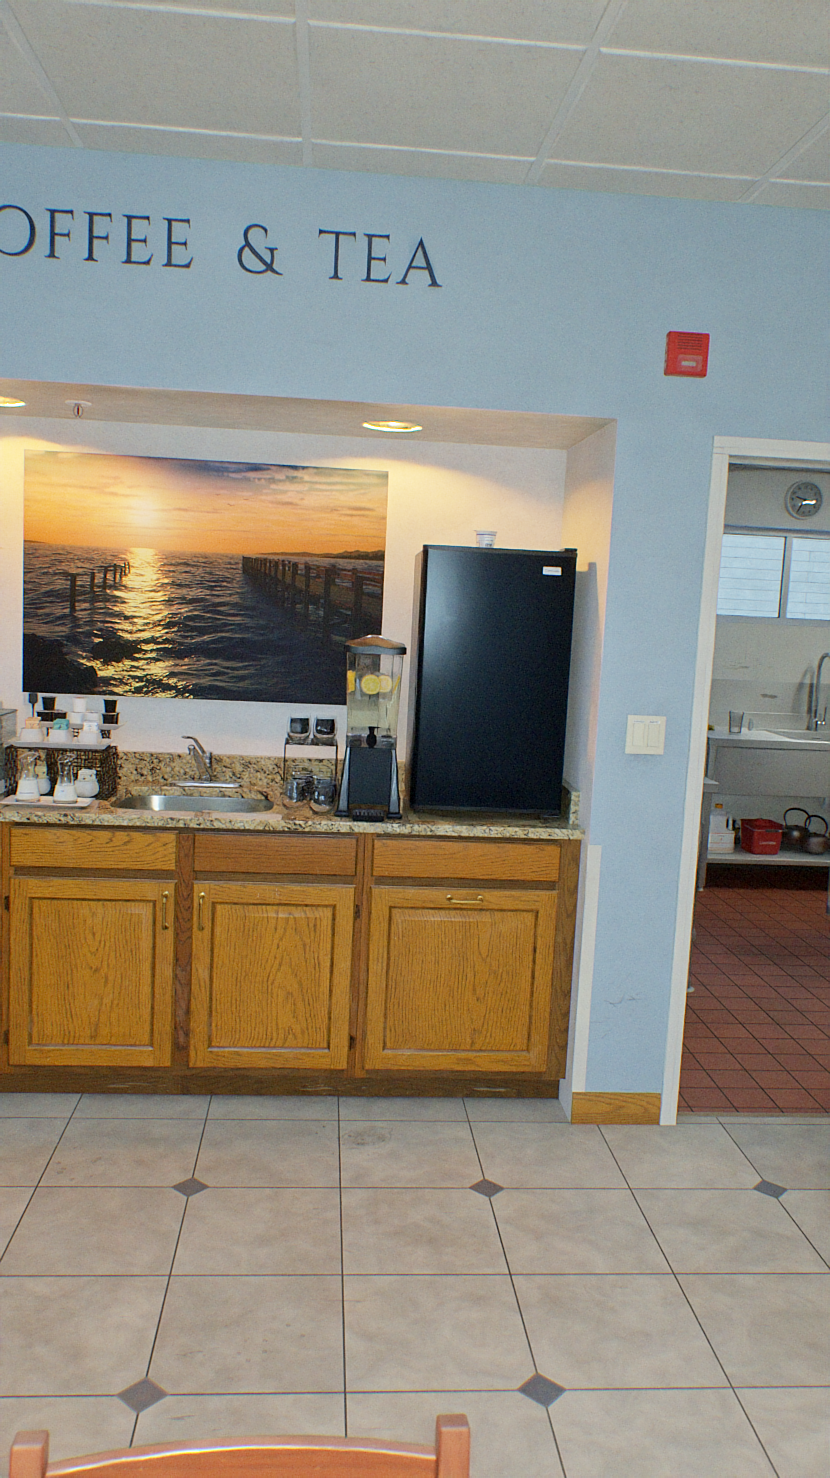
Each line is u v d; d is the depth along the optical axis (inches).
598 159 116.10
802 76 96.39
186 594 152.75
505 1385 91.37
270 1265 106.15
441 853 136.23
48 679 152.59
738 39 90.66
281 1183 121.06
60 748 140.40
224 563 152.66
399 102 105.29
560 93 101.85
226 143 116.71
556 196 125.15
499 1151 130.57
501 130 110.37
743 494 273.96
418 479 154.87
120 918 134.00
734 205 126.88
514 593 136.94
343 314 124.82
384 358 125.76
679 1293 104.94
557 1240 112.75
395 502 154.99
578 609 145.10
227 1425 85.47
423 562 136.20
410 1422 86.73
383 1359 93.78
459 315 125.86
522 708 138.73
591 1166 128.12
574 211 125.51
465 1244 111.24
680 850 135.69
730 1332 99.58
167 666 153.70
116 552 151.29
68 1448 82.41
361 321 125.07
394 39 93.52
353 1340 95.99
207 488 151.23
